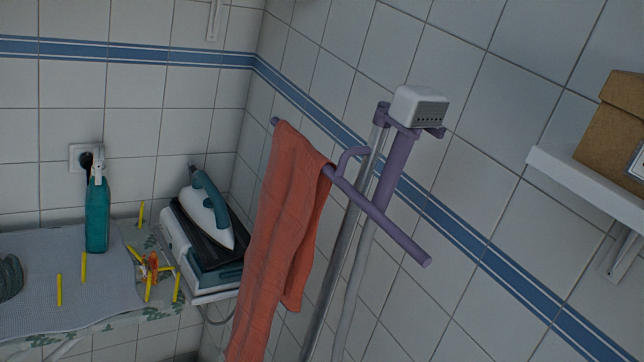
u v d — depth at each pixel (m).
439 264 0.931
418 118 0.689
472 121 0.848
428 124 0.707
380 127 0.775
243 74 1.462
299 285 0.952
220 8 1.318
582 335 0.716
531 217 0.771
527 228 0.778
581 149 0.527
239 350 1.079
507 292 0.815
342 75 1.127
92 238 1.243
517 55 0.771
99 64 1.229
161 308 1.174
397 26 0.976
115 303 1.146
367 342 1.120
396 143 0.739
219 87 1.442
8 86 1.144
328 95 1.175
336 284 1.201
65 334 1.050
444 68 0.889
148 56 1.284
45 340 1.029
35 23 1.109
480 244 0.852
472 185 0.858
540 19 0.736
